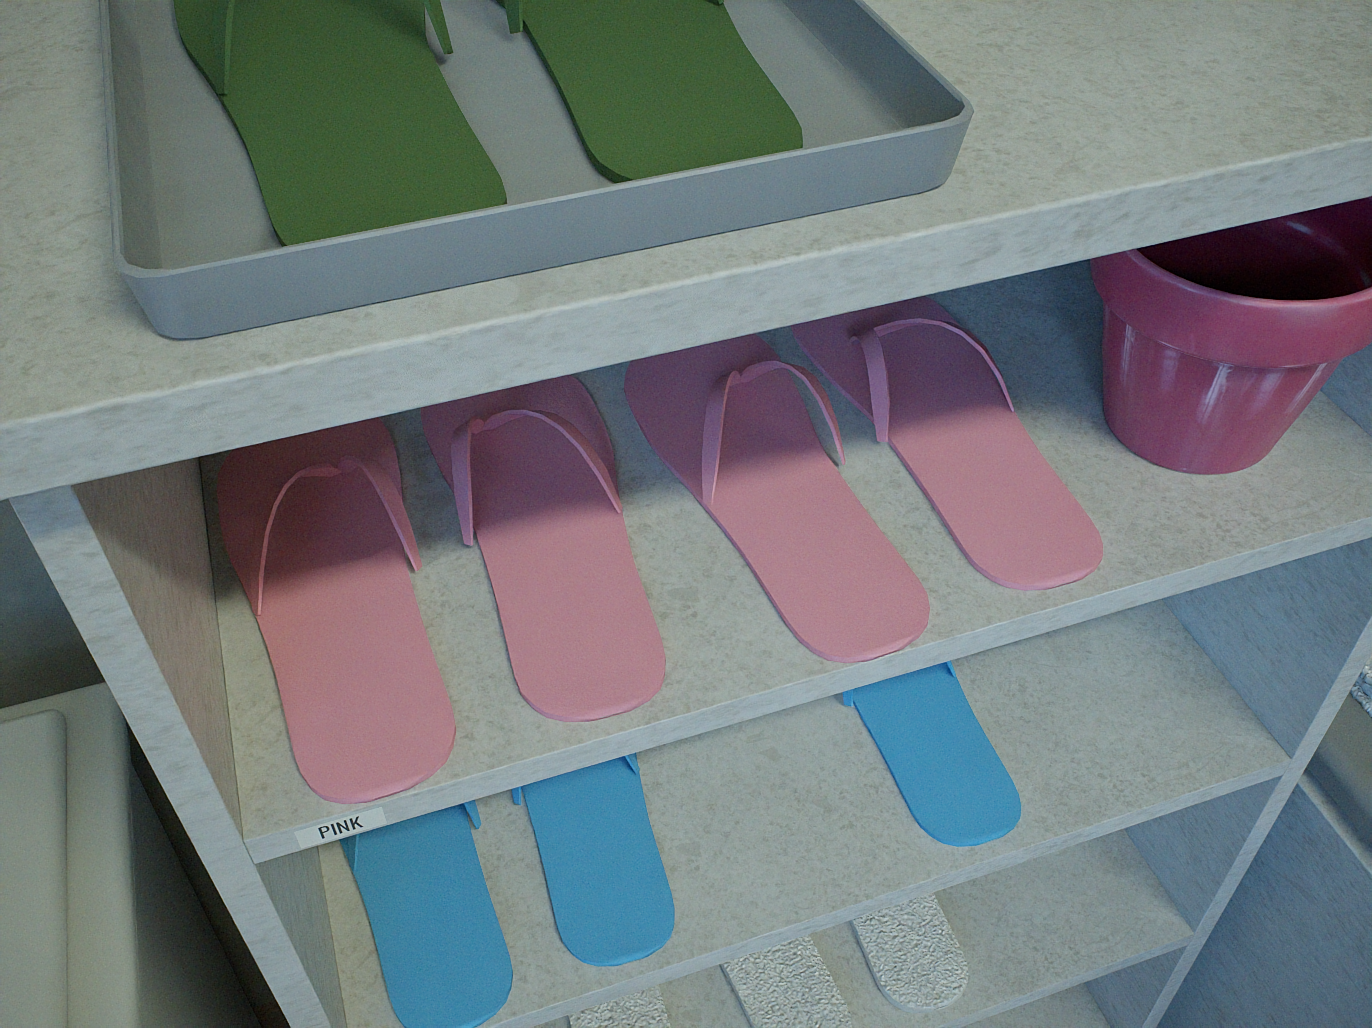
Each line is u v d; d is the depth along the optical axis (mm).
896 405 710
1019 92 447
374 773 545
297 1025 641
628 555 633
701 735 845
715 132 412
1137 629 903
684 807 806
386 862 776
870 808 804
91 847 676
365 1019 713
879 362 683
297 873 669
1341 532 652
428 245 352
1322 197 433
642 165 398
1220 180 412
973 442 687
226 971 916
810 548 634
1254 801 876
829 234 385
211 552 644
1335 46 468
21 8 506
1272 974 1010
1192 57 464
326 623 604
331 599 614
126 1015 613
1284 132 425
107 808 693
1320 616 768
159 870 776
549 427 701
